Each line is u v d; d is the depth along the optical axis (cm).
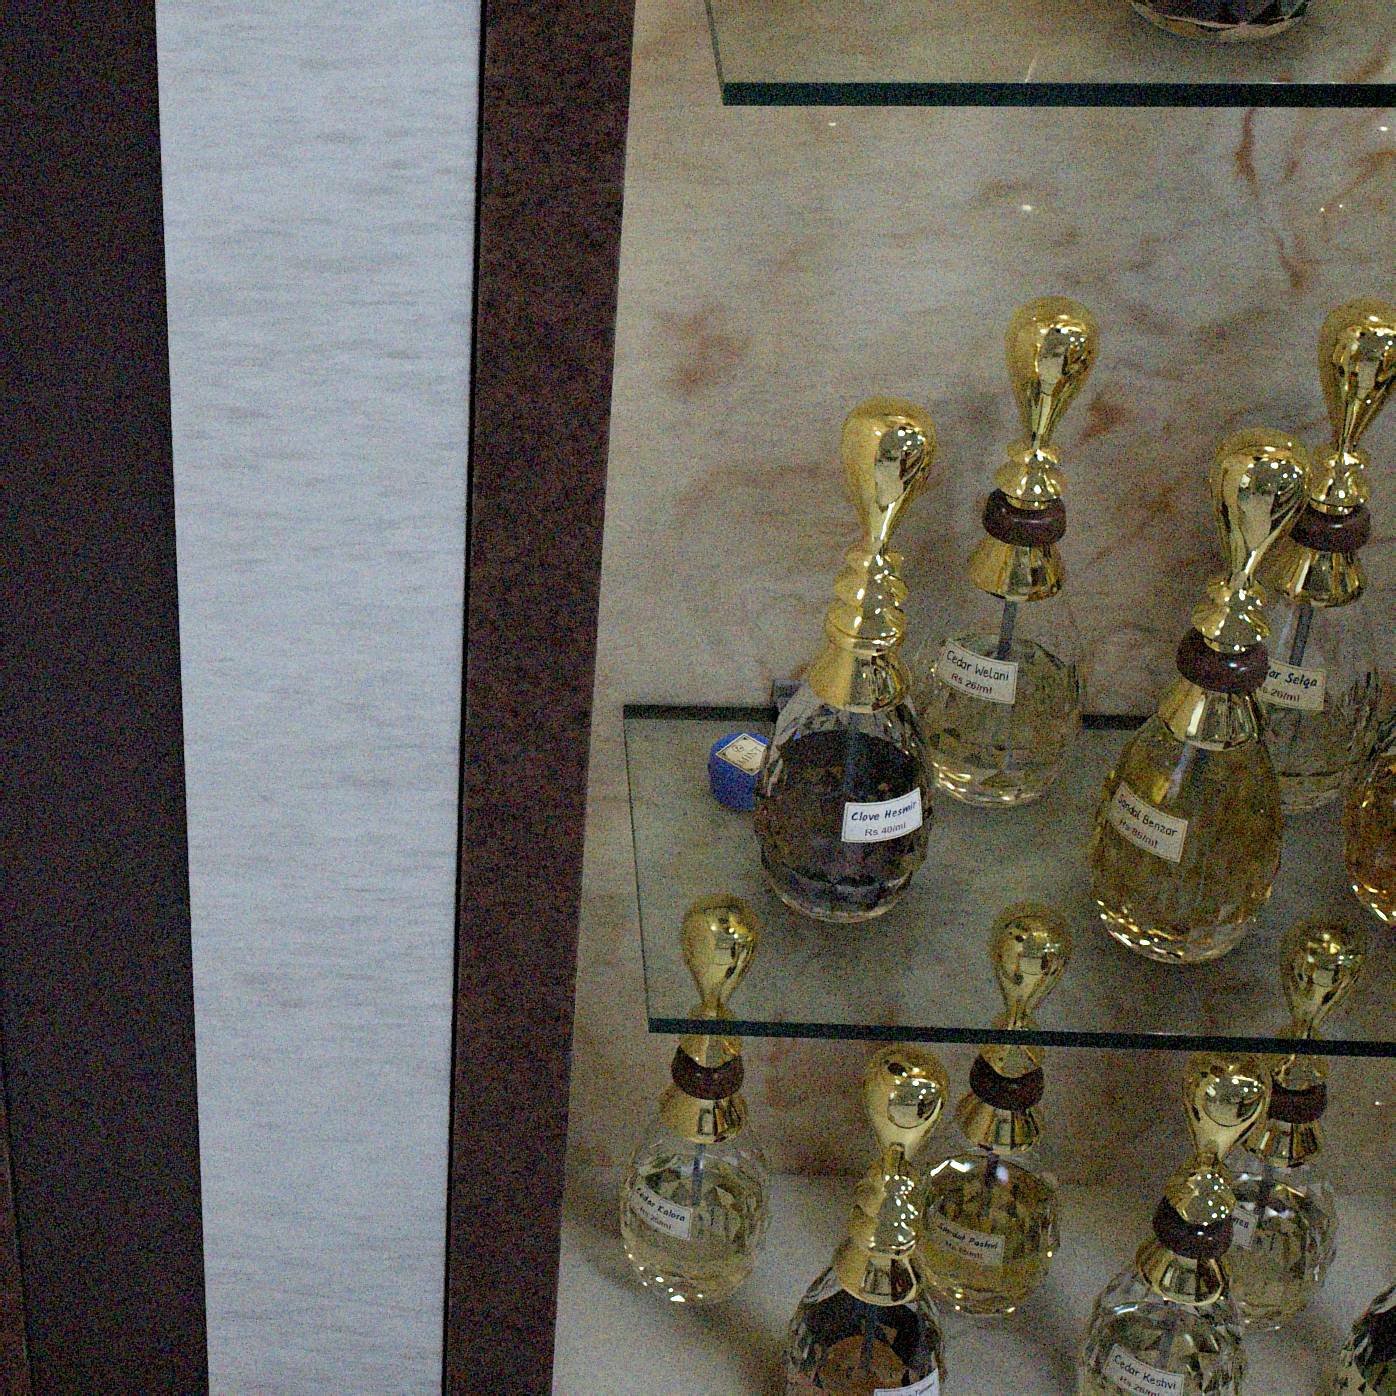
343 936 115.5
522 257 97.6
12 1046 121.1
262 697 109.2
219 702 109.5
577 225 96.7
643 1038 160.4
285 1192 123.9
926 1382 144.5
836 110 128.6
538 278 98.0
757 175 130.7
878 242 132.0
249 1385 131.0
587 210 96.4
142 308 100.7
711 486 140.0
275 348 100.7
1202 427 135.8
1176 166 128.6
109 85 96.1
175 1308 129.2
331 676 108.4
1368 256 130.2
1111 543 139.8
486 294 98.5
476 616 106.0
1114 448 136.9
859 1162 164.2
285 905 114.8
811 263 132.9
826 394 136.6
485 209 96.7
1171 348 133.7
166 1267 127.7
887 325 134.3
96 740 111.6
